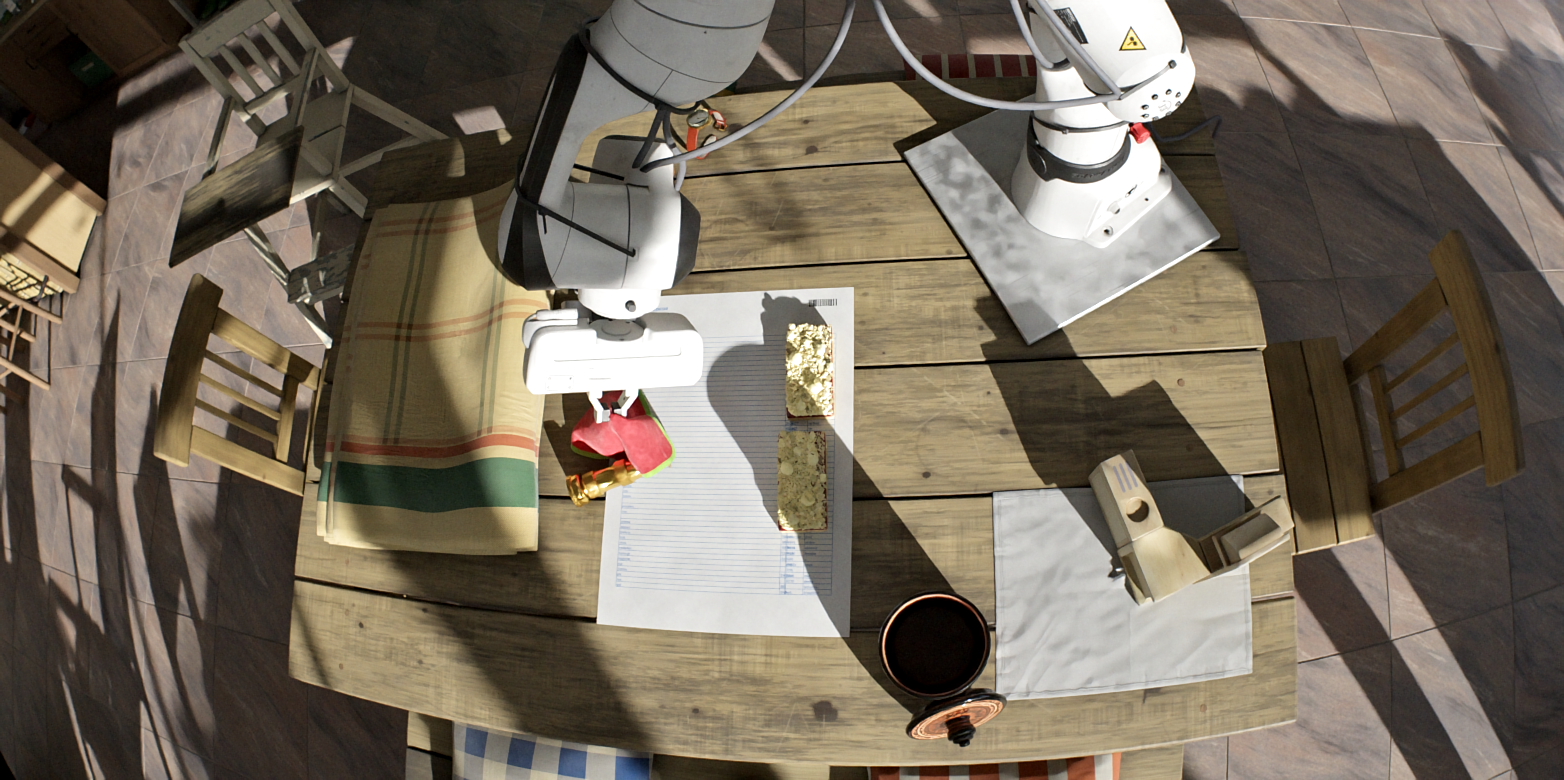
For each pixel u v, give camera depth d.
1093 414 0.867
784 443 0.893
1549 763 0.994
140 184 2.690
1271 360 1.153
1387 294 1.576
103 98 3.223
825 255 1.003
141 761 1.632
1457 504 1.345
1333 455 1.071
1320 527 1.033
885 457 0.893
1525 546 1.246
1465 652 1.206
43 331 2.528
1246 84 1.870
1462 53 1.788
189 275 2.342
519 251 0.638
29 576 2.006
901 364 0.934
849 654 0.814
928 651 0.795
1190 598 0.765
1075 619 0.784
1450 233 0.777
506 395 0.931
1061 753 0.729
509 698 0.851
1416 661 1.240
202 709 1.681
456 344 1.003
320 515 0.929
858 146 1.058
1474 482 1.350
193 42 1.379
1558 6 1.789
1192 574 0.710
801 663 0.819
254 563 1.835
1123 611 0.775
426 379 0.994
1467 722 1.136
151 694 1.722
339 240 2.211
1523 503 1.287
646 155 0.723
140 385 2.201
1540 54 1.729
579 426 0.942
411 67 2.465
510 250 0.642
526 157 0.616
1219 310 0.883
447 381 0.984
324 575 0.952
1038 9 0.612
